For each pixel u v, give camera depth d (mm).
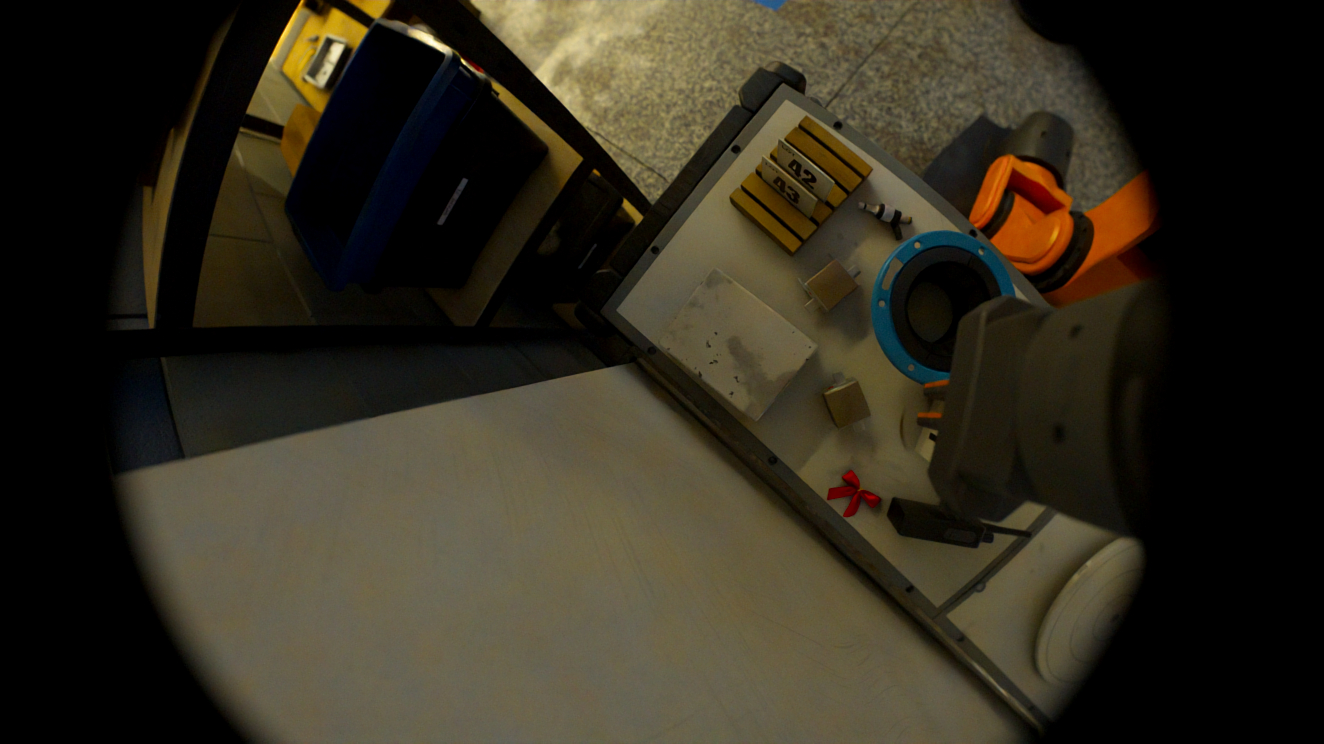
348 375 439
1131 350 57
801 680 228
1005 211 571
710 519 352
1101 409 65
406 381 515
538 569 182
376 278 483
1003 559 382
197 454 222
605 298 536
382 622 111
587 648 160
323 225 519
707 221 480
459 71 369
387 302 628
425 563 143
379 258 478
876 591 493
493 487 208
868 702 245
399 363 532
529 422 285
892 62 869
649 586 225
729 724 164
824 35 924
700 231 484
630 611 197
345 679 86
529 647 143
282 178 655
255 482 110
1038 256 382
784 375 420
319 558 111
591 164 607
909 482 424
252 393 309
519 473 232
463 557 159
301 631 87
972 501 148
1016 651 370
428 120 388
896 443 427
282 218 559
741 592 282
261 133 695
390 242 468
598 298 538
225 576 79
